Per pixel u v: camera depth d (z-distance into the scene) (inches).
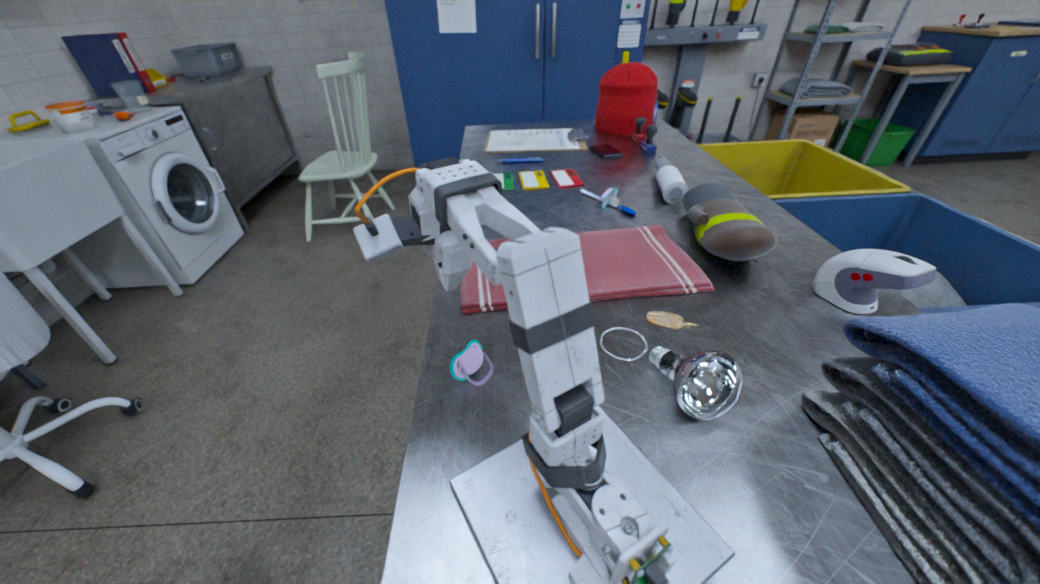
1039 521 9.43
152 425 59.91
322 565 44.08
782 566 12.72
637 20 89.66
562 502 13.39
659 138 48.59
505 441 16.68
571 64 93.58
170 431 58.93
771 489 14.66
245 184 109.91
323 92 128.38
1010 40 104.88
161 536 47.22
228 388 65.10
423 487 15.26
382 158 142.23
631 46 92.77
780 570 12.64
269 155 123.60
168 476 53.25
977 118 117.16
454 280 17.68
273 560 44.68
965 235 38.03
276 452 55.43
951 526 11.30
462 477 15.09
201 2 113.13
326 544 45.77
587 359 11.09
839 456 14.90
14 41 76.48
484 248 10.88
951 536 11.23
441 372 19.88
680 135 49.19
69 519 49.26
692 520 13.54
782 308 22.65
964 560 10.97
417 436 17.04
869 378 13.84
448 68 93.38
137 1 103.57
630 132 49.69
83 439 58.45
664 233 29.12
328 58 122.54
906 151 129.25
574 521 12.89
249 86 115.25
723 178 37.92
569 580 12.30
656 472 14.93
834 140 142.71
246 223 109.26
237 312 81.17
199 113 94.17
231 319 79.43
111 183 74.28
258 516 48.59
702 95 132.14
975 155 126.61
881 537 13.26
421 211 14.41
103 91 88.68
